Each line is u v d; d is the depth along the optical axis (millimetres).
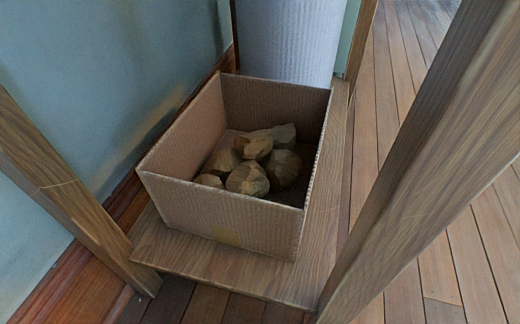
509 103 101
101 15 422
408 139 144
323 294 369
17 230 357
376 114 1025
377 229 181
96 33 419
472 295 580
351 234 251
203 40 763
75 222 339
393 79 1202
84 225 353
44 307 400
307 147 635
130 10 478
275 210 348
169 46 611
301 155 617
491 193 766
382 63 1305
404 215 163
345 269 248
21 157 261
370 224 189
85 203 348
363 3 686
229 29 932
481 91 100
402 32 1563
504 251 647
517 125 106
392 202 158
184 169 512
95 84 435
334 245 472
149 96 574
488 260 634
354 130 960
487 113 105
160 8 557
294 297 414
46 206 321
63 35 369
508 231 683
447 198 144
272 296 415
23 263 373
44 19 342
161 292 588
